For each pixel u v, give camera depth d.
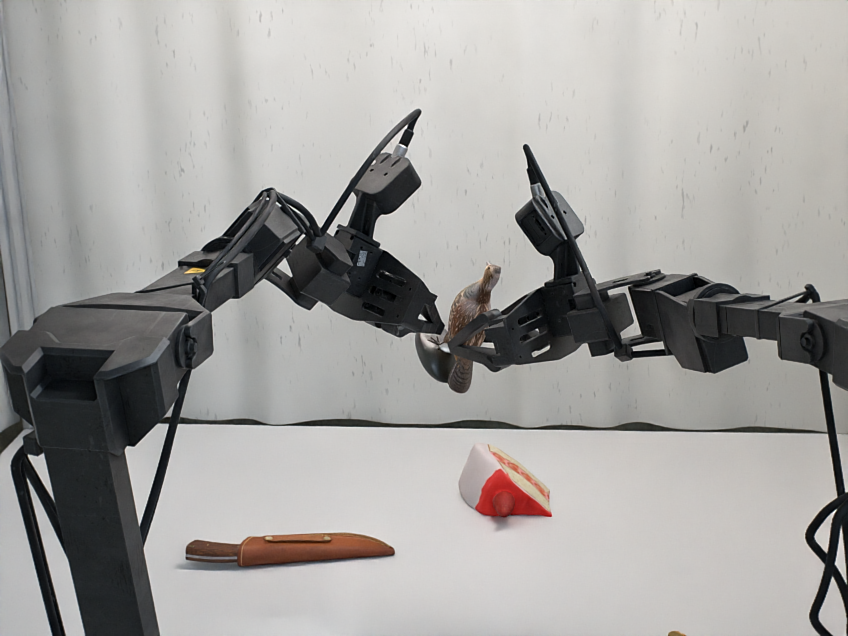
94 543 0.778
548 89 1.624
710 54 1.588
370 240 1.124
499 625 1.292
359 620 1.306
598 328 1.104
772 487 1.571
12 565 1.423
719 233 1.656
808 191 1.635
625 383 1.746
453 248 1.707
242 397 1.795
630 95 1.625
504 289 1.715
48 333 0.764
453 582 1.373
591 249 1.680
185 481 1.617
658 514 1.511
